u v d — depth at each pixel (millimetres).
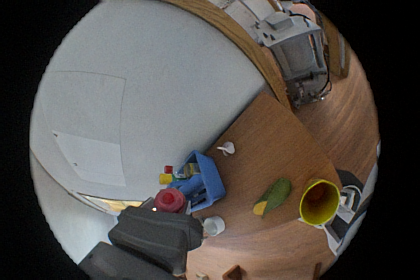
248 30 1078
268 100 298
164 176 431
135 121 297
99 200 785
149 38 132
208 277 1080
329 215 51
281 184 192
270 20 227
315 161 160
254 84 317
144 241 56
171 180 443
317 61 255
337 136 407
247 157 344
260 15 714
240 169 358
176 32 142
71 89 95
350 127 256
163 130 371
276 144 265
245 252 872
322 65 241
